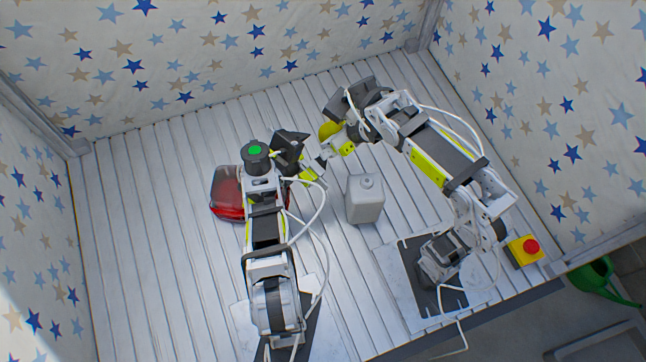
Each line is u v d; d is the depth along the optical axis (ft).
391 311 3.574
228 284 3.651
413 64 4.745
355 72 4.682
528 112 3.645
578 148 3.257
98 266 3.701
